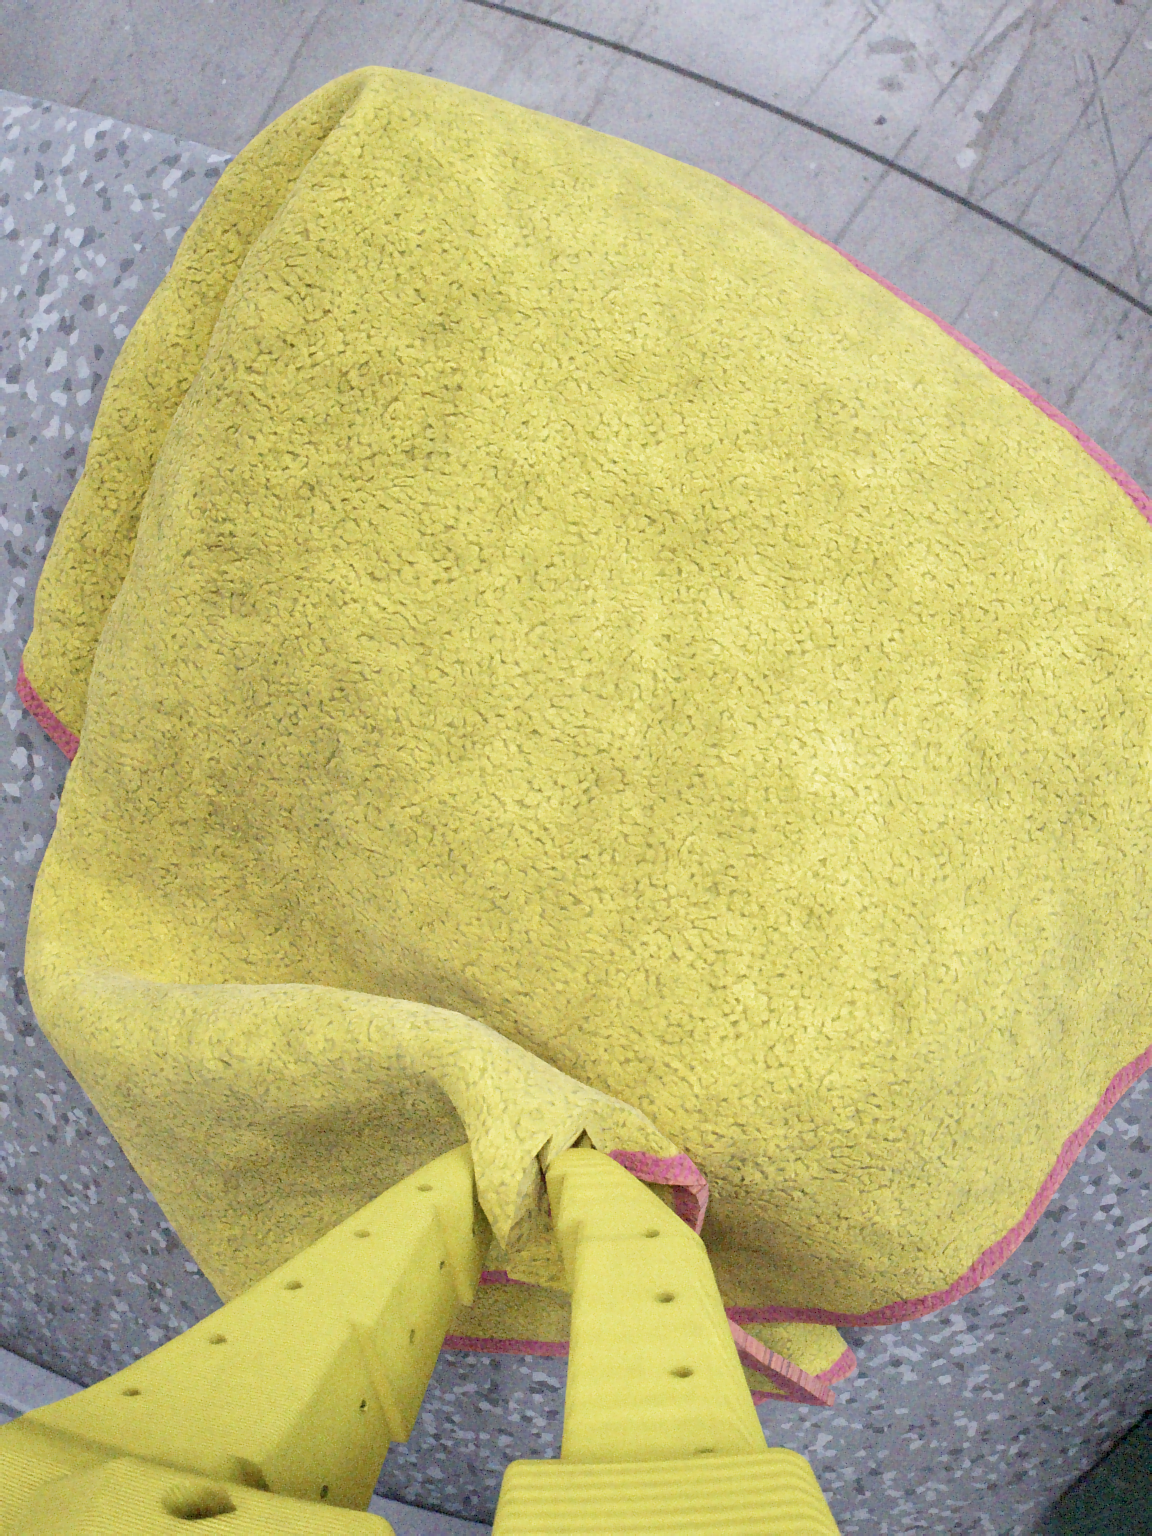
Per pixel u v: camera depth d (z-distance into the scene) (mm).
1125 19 850
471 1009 134
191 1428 62
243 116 926
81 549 136
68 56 901
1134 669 135
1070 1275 167
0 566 146
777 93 904
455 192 118
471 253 119
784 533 130
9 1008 167
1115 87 874
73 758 149
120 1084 134
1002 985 128
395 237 114
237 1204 156
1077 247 926
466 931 128
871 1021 119
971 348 150
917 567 131
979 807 129
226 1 885
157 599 125
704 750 124
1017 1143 132
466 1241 102
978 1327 171
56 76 908
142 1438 59
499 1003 129
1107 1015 143
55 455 141
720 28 886
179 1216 159
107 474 132
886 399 135
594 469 126
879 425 133
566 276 126
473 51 902
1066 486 138
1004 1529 188
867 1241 127
